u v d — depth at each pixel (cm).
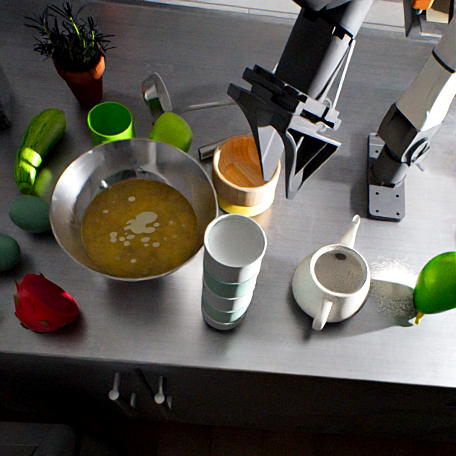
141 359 64.8
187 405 105.3
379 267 72.5
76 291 67.3
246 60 80.7
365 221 75.0
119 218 66.2
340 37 36.0
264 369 65.7
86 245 64.4
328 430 135.4
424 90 58.3
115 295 67.6
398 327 69.4
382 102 83.5
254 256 49.1
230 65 81.9
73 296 67.0
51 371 79.0
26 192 70.6
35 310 58.1
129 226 65.7
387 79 82.5
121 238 65.0
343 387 75.9
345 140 80.1
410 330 69.4
